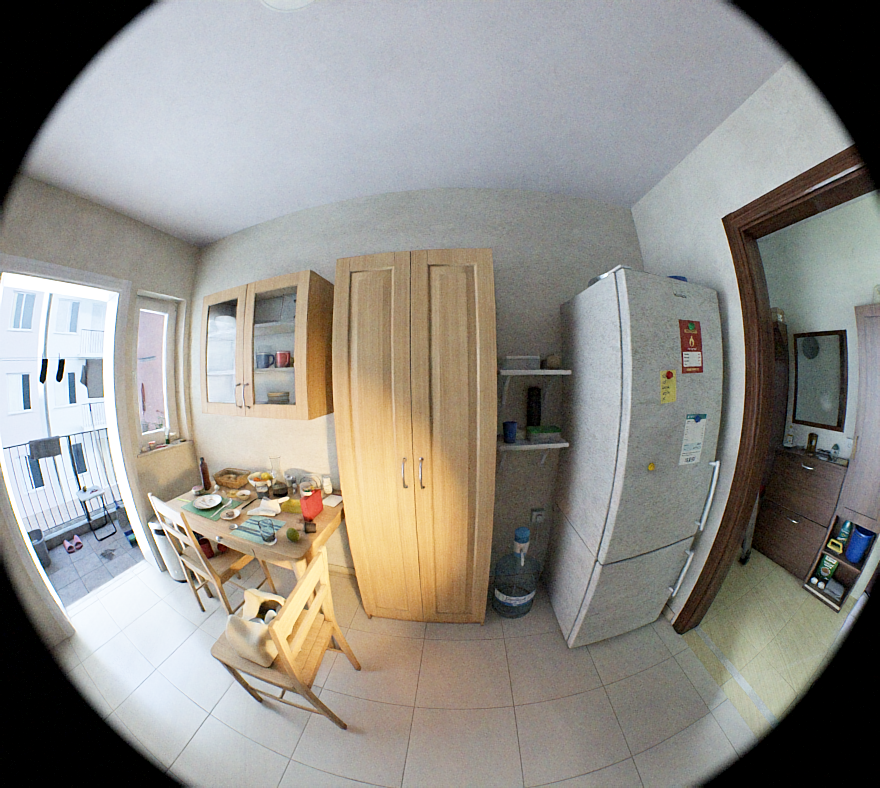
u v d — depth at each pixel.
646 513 0.782
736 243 0.580
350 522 1.116
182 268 1.387
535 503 1.477
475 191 1.407
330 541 1.567
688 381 0.750
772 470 0.903
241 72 0.324
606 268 1.385
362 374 1.080
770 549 0.686
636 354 0.761
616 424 0.850
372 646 0.962
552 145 0.948
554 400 1.444
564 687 0.617
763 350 0.553
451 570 1.103
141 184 0.557
